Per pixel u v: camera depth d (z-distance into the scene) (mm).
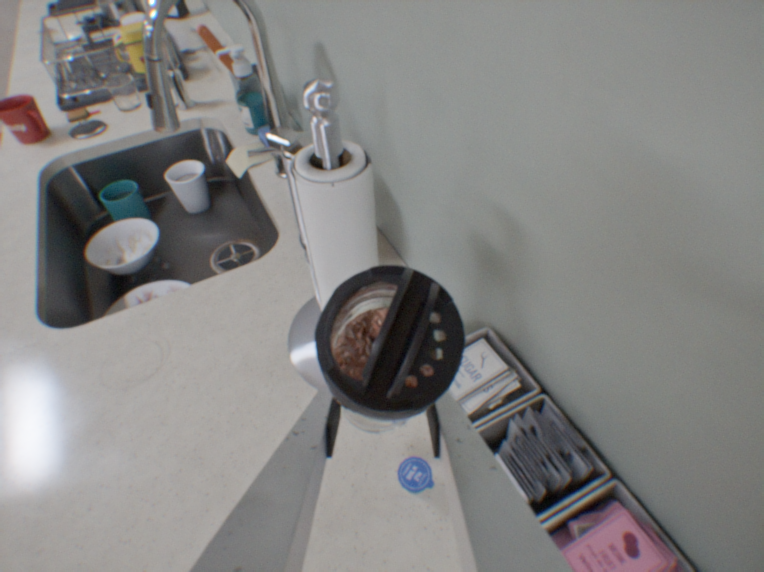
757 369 272
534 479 416
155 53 677
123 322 711
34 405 622
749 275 256
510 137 401
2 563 494
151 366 654
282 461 134
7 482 553
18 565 492
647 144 284
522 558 96
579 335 415
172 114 735
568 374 453
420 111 529
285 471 129
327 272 518
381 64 575
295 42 865
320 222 466
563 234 385
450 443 143
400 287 124
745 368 279
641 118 282
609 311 369
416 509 509
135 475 551
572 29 303
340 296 145
